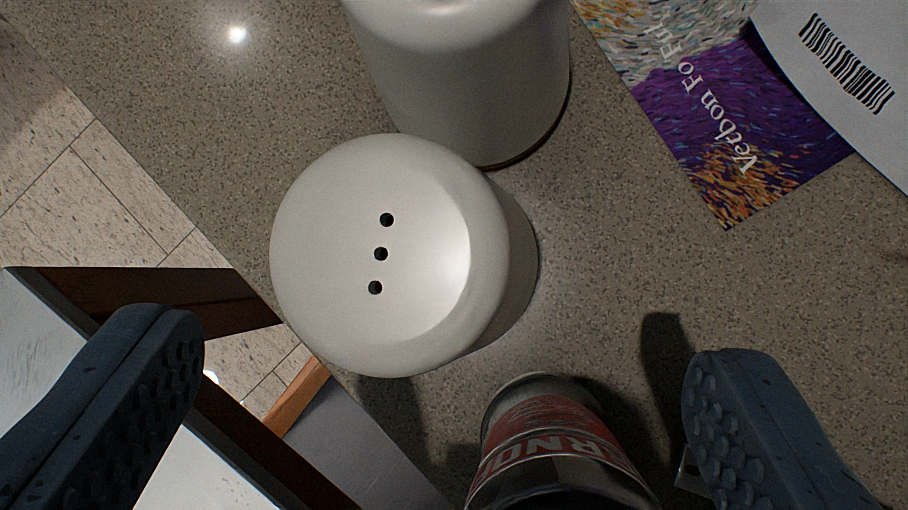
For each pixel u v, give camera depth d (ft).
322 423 2.924
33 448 0.222
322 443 2.921
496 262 0.349
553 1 0.391
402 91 0.461
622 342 0.654
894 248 0.628
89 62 0.733
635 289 0.655
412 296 0.348
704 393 0.314
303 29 0.705
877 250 0.630
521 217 0.527
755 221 0.644
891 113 0.628
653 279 0.653
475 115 0.483
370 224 0.353
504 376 0.667
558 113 0.625
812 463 0.246
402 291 0.349
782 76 0.644
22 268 0.923
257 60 0.710
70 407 0.242
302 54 0.704
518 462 0.356
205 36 0.718
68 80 0.735
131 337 0.282
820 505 0.229
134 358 0.273
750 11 0.650
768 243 0.642
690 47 0.656
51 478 0.214
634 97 0.660
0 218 4.047
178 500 0.857
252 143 0.707
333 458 2.913
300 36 0.705
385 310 0.350
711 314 0.646
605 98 0.665
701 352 0.322
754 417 0.270
